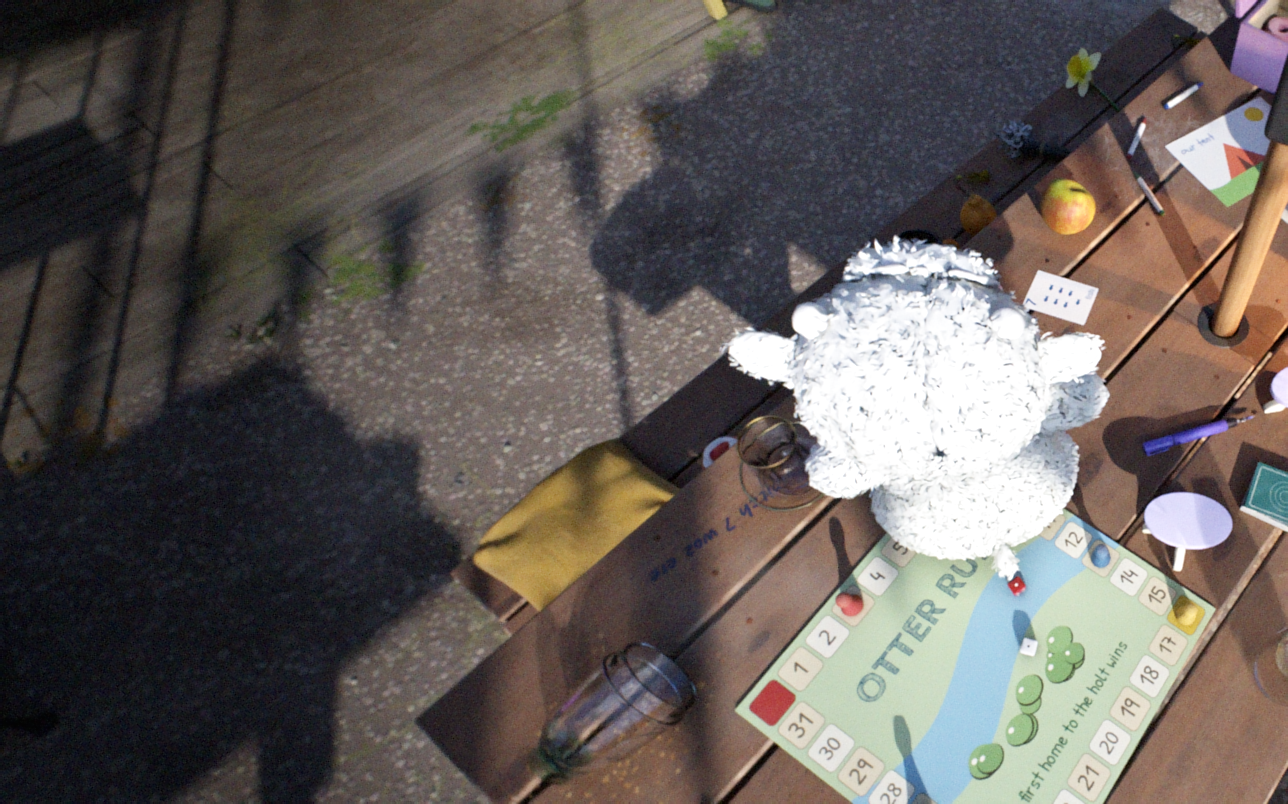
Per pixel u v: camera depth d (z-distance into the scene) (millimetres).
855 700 681
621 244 1734
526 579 933
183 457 1418
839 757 659
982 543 686
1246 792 684
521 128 1854
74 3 1883
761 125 1942
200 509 1380
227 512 1383
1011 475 603
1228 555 784
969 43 2166
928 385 427
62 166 1671
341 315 1581
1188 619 730
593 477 999
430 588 1361
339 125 1801
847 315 435
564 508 973
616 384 1578
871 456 467
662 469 1063
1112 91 1510
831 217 1833
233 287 1584
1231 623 752
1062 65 2166
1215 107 1089
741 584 721
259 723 1241
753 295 1711
